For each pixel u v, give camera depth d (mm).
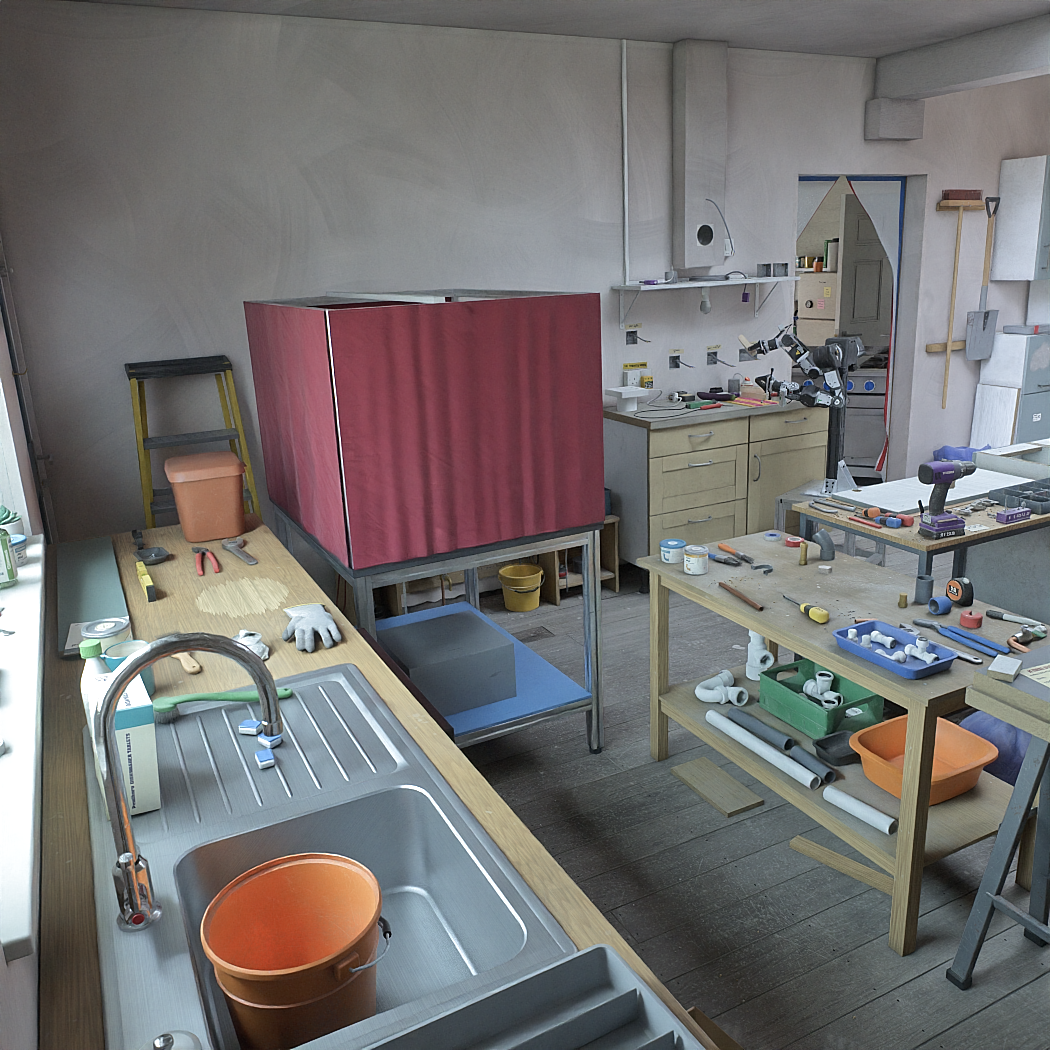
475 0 3561
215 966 1069
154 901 1132
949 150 5431
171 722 1630
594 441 2872
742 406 4597
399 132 3964
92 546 2649
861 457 6333
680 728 3342
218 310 3800
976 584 3679
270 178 3772
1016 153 5691
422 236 4116
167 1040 919
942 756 2595
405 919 1362
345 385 2459
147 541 2731
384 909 1385
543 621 4372
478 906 1224
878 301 7030
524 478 2788
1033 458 3672
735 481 4642
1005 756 2659
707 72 4453
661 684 3052
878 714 2780
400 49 3886
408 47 3899
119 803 1080
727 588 2655
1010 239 5676
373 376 2489
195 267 3722
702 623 4266
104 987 1024
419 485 2620
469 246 4227
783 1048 1993
